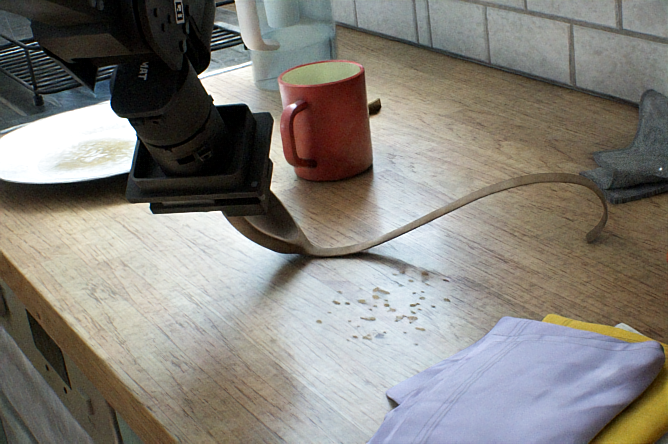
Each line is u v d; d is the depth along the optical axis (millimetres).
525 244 886
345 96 1025
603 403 617
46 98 1442
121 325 830
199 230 981
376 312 808
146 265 924
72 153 1197
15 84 1532
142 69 749
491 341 739
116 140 1222
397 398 693
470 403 651
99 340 812
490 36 1328
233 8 1812
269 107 1293
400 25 1485
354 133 1043
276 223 919
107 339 812
